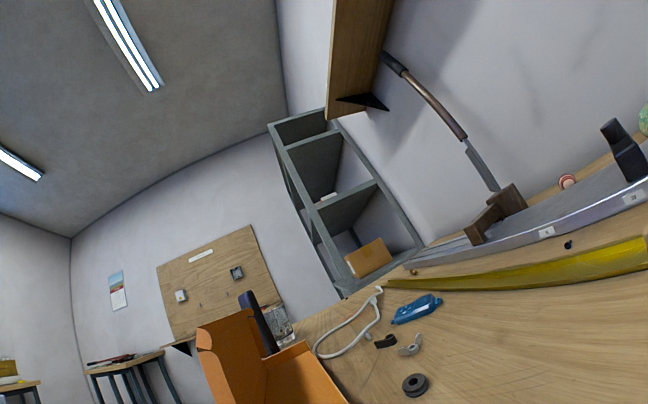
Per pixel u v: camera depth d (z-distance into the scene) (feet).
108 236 4.764
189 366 3.539
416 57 1.324
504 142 0.996
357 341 0.660
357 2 1.051
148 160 4.988
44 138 1.613
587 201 0.274
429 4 0.892
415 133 1.839
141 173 5.164
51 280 2.543
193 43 3.068
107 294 3.852
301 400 0.397
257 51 4.210
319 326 1.243
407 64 1.457
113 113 2.984
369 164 2.996
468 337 0.344
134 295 4.117
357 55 1.582
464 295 0.561
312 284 5.040
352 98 2.066
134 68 2.472
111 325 3.416
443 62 1.129
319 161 3.837
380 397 0.306
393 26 1.311
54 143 1.961
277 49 4.438
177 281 4.552
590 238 0.230
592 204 0.245
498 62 0.756
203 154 6.420
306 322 1.565
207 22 2.814
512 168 1.008
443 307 0.585
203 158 6.575
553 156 0.686
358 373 0.456
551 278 0.259
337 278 5.158
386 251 2.917
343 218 3.900
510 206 0.778
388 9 1.175
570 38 0.291
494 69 0.809
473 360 0.261
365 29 1.325
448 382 0.247
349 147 3.481
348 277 2.251
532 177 0.875
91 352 2.628
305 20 2.549
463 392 0.199
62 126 1.945
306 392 0.437
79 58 1.360
